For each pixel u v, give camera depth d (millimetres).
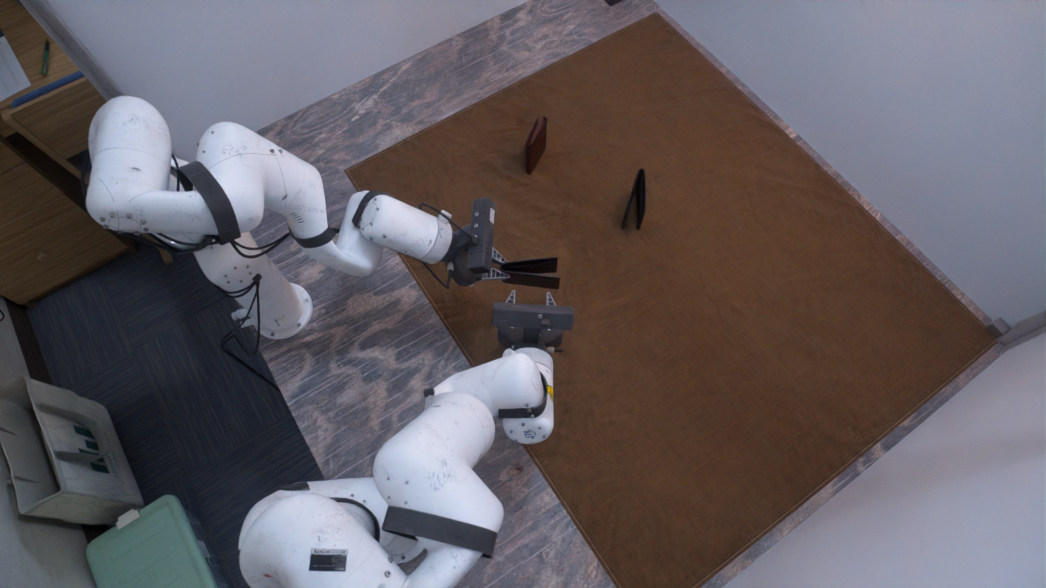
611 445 1158
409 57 1582
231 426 1938
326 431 1175
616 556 1076
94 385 1998
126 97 752
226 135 767
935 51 1071
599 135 1468
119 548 1635
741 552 1076
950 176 1173
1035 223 1073
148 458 1896
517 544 1087
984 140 1077
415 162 1439
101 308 2116
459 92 1530
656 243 1341
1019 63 961
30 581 1410
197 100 1327
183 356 2039
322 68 1453
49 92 1477
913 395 1192
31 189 1758
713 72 1550
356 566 541
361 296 1295
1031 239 1095
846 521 899
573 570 1068
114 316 2103
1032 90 965
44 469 1641
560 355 1235
